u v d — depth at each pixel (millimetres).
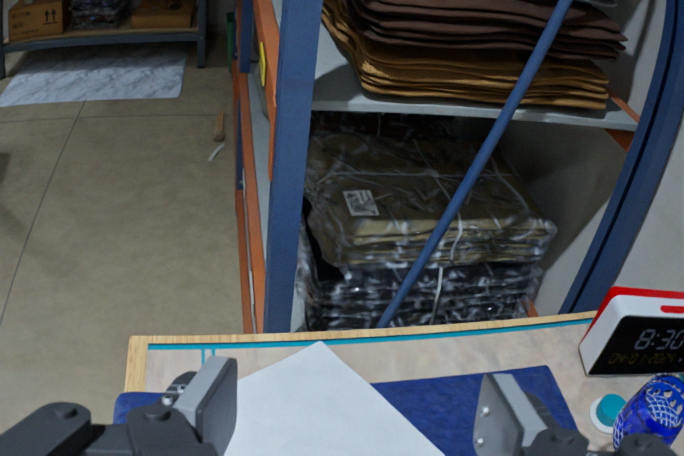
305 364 541
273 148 590
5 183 2046
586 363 554
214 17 3446
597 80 623
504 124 601
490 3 536
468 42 558
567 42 575
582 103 633
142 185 2125
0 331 1470
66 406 100
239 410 487
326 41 743
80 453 96
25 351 1434
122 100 2679
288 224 618
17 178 2081
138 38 2887
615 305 512
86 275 1710
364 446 470
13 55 3134
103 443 100
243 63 1677
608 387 544
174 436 98
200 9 2847
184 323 1609
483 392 143
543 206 1010
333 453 462
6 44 2753
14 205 1943
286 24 482
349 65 680
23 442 85
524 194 883
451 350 575
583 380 551
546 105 661
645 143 684
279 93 536
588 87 627
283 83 517
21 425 91
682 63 555
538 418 115
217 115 2627
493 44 557
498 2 542
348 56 705
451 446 477
